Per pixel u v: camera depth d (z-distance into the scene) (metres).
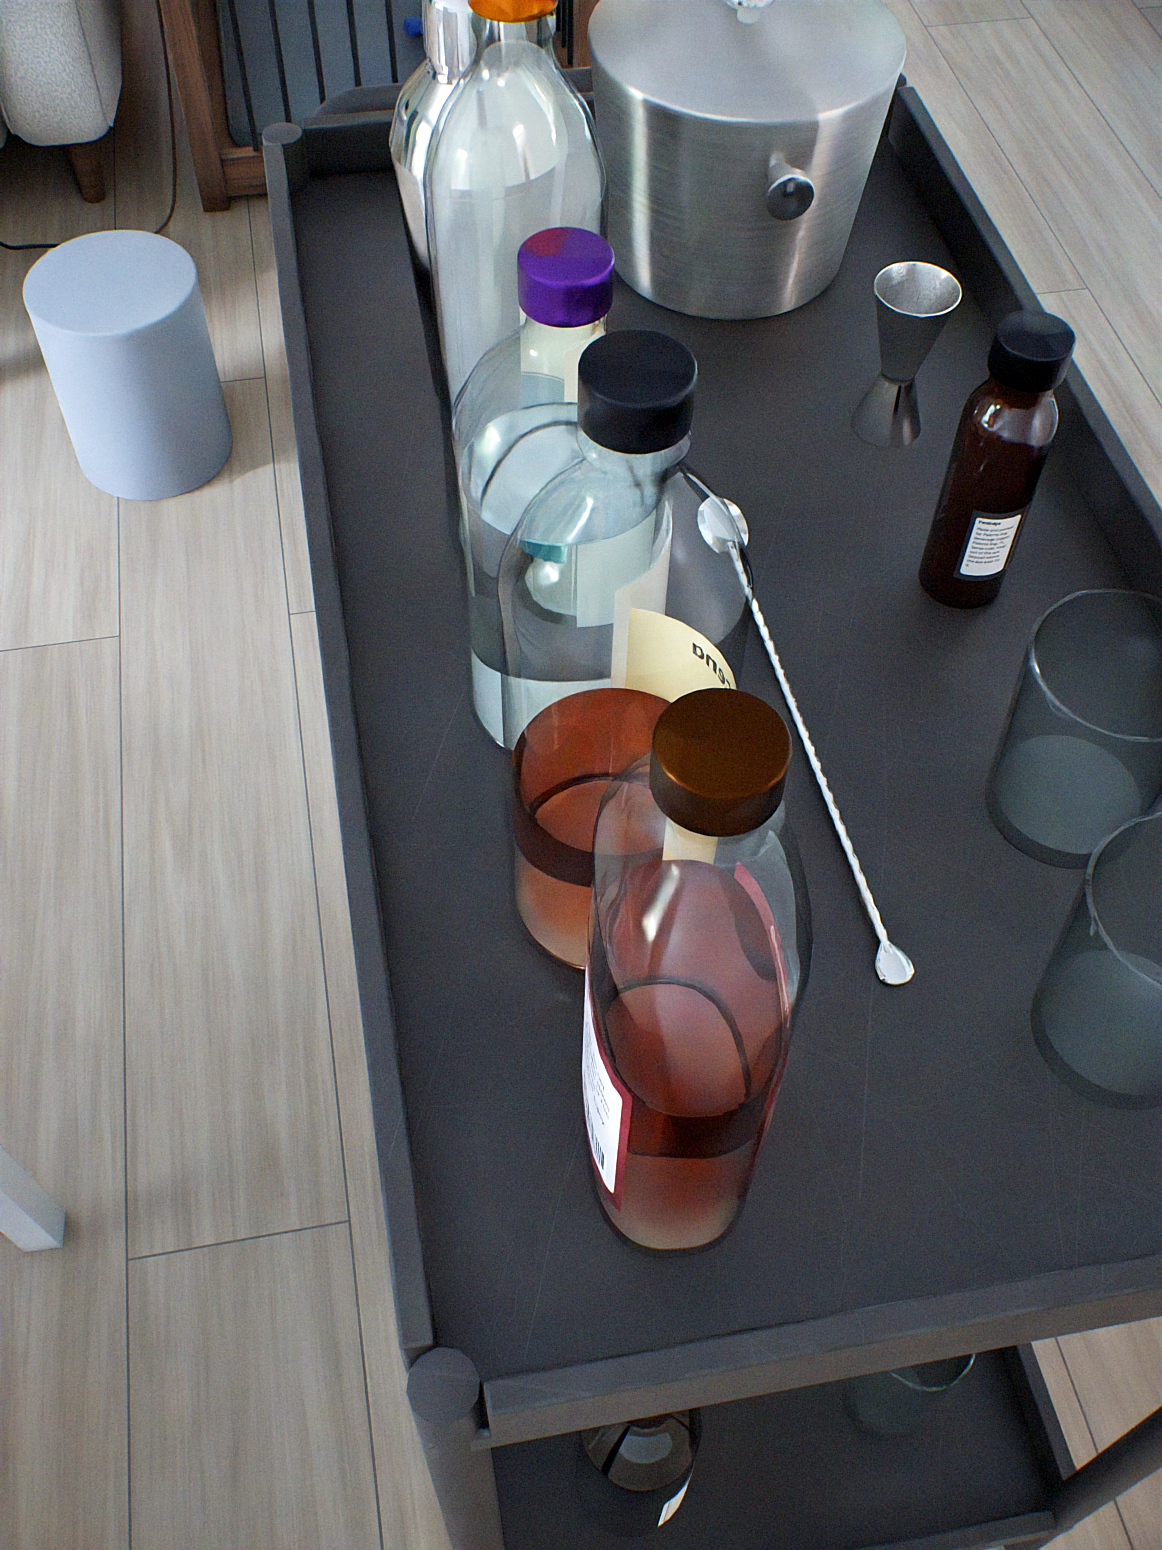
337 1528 1.229
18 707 1.726
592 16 0.819
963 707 0.711
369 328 0.870
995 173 2.387
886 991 0.621
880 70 0.788
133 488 1.909
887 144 0.990
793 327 0.876
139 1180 1.399
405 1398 1.289
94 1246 1.362
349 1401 1.287
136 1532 1.225
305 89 2.347
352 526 0.776
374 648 0.727
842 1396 1.085
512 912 0.641
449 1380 0.497
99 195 2.299
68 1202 1.386
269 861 1.608
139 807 1.647
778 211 0.782
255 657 1.775
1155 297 2.205
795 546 0.772
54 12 2.024
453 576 0.756
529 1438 0.532
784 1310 0.544
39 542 1.881
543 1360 0.533
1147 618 0.746
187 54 2.099
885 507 0.789
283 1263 1.356
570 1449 1.062
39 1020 1.494
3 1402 1.283
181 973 1.527
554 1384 0.495
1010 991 0.622
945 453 0.814
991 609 0.748
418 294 0.778
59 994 1.511
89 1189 1.393
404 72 2.382
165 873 1.597
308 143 0.939
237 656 1.776
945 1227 0.563
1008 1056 0.605
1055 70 2.572
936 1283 0.551
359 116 0.938
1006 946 0.635
